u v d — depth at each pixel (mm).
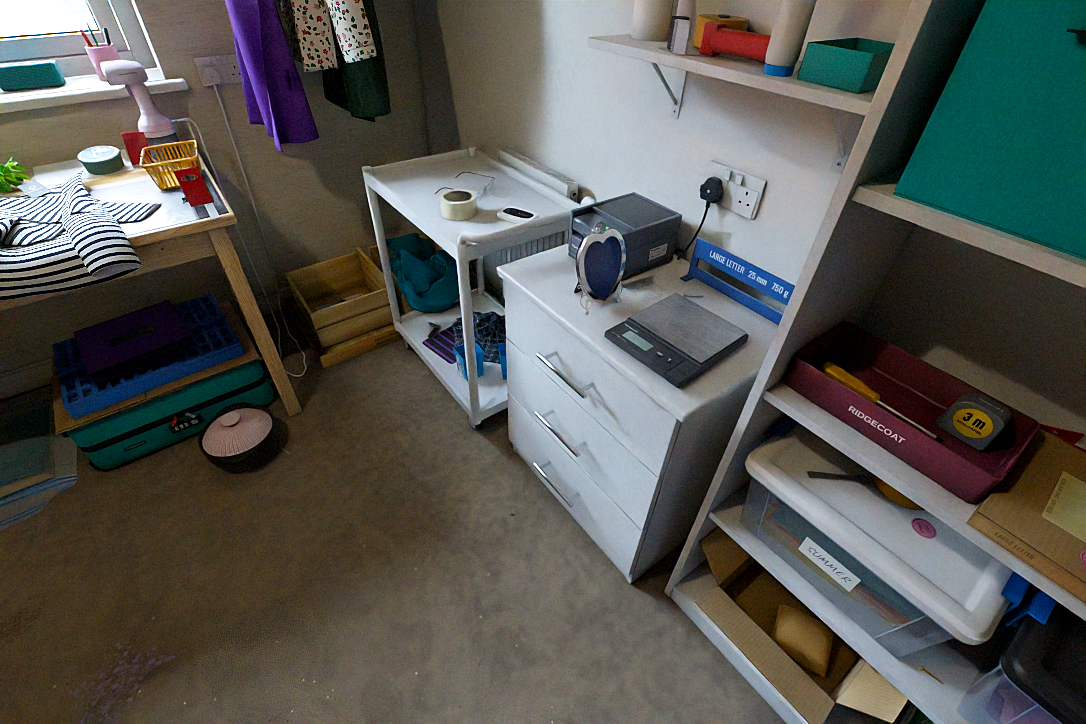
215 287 2013
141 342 1509
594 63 1270
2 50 1461
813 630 1104
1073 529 591
